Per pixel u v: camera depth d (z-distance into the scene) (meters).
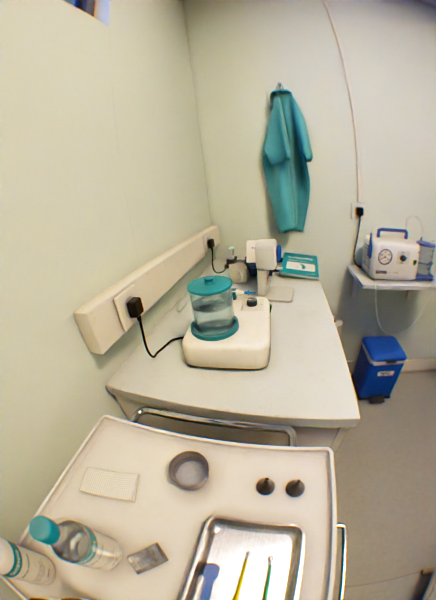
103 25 0.300
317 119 0.872
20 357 0.293
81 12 0.219
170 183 0.789
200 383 0.478
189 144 0.933
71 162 0.369
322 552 0.158
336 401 0.377
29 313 0.315
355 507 0.648
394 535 0.444
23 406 0.284
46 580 0.097
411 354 1.241
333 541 0.162
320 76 0.750
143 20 0.431
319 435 0.387
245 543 0.193
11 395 0.266
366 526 0.544
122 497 0.259
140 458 0.331
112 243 0.521
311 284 0.873
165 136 0.721
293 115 0.869
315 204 1.074
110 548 0.161
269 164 1.025
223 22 0.696
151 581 0.143
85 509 0.234
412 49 0.449
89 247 0.450
